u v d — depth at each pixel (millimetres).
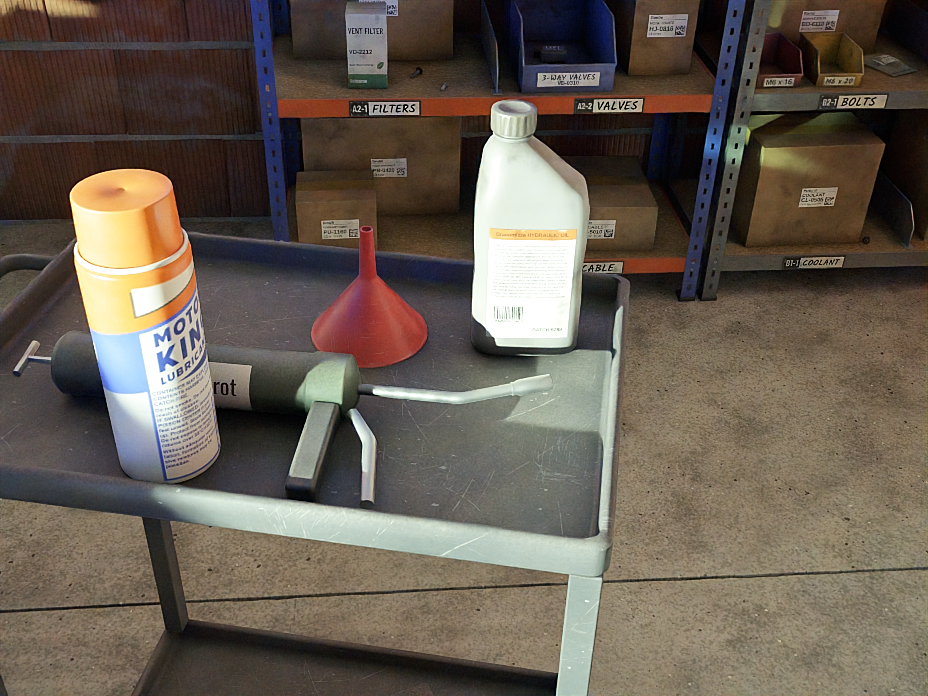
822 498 2049
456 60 2489
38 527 1946
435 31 2448
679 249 2607
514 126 882
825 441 2194
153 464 834
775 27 2504
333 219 2489
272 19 2570
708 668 1709
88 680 1669
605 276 1080
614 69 2307
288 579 1850
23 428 905
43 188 2849
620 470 2105
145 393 794
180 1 2594
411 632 1758
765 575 1887
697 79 2412
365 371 983
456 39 2615
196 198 2899
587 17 2553
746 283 2719
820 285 2717
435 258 1103
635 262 2567
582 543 764
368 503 818
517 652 1728
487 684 1471
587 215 928
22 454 877
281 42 2570
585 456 888
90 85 2697
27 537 1924
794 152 2481
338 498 840
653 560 1904
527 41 2604
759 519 1997
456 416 930
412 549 793
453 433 910
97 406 932
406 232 2654
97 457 876
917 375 2395
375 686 1466
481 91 2327
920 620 1802
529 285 958
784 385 2354
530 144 900
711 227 2550
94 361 907
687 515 2002
